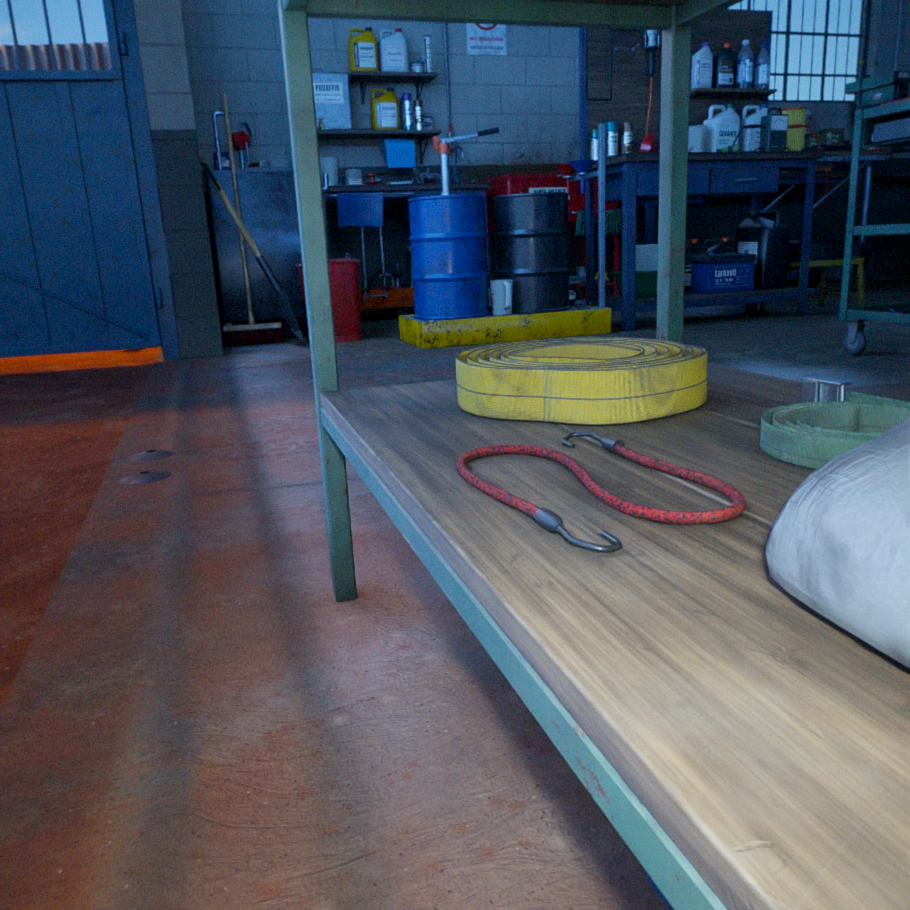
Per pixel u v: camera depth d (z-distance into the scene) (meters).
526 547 0.472
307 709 0.848
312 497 1.579
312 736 0.800
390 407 0.906
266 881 0.618
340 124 5.251
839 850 0.231
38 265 3.583
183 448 2.036
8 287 3.578
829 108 6.645
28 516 1.563
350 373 3.148
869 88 6.392
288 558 1.269
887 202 7.046
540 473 0.621
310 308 0.999
